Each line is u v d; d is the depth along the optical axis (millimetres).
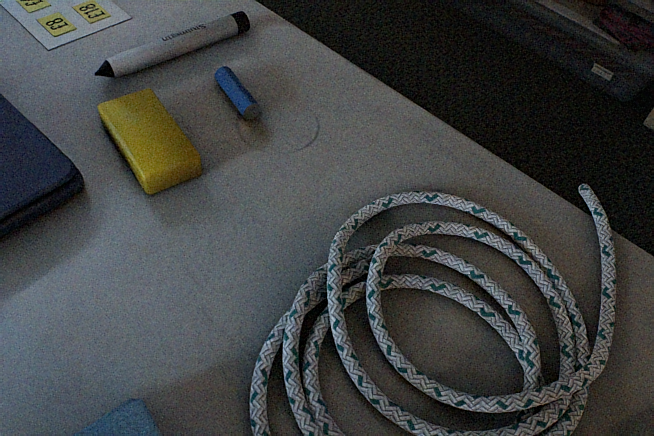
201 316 337
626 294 376
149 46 457
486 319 348
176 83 459
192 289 347
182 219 378
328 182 410
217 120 438
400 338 341
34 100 432
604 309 358
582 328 346
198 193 393
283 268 363
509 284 372
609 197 1466
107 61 443
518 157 1523
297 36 512
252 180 404
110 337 324
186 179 394
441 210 404
